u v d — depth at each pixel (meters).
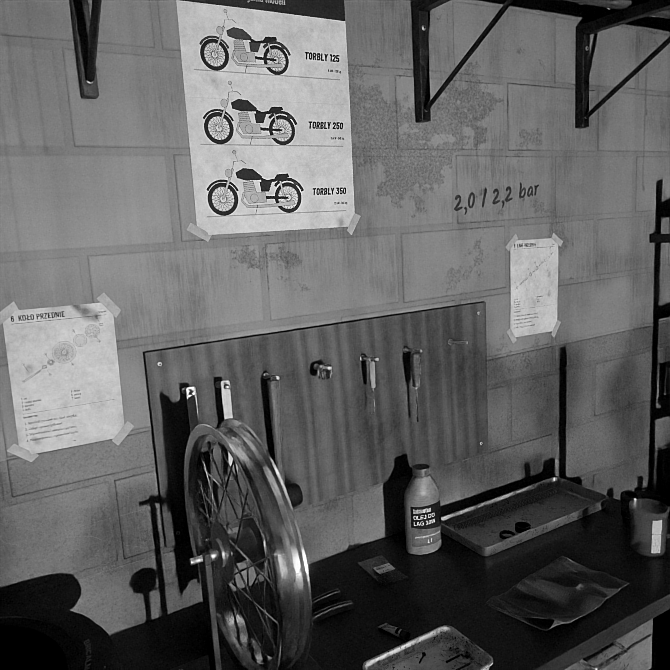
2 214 1.248
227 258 1.492
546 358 2.088
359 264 1.679
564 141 2.010
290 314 1.593
